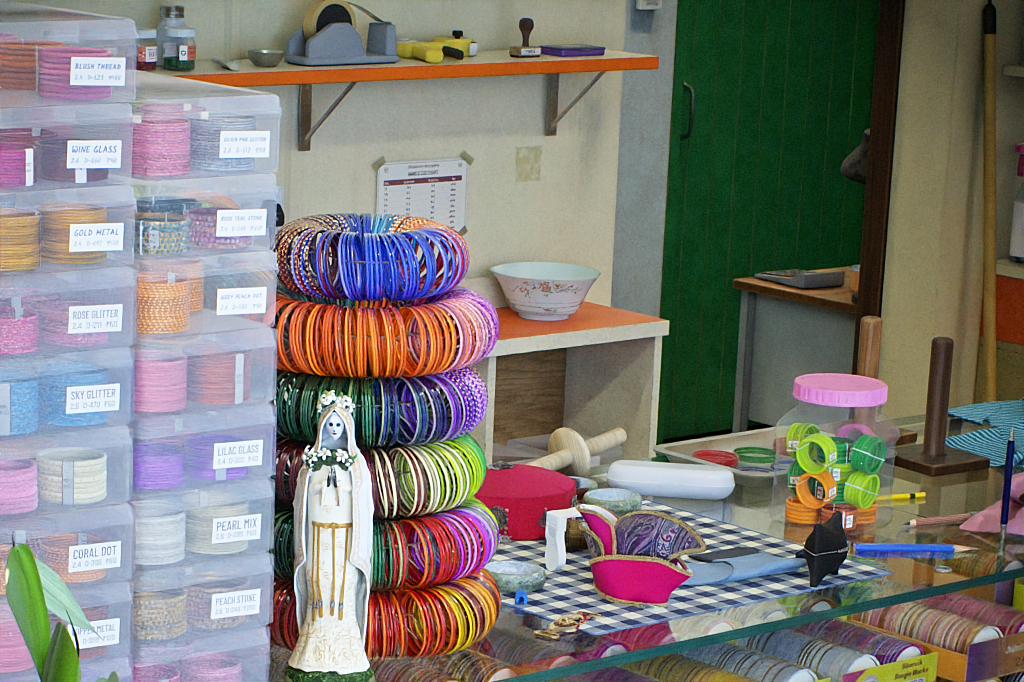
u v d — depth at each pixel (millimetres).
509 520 3485
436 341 3045
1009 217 6316
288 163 5032
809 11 8520
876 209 6301
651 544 3220
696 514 3658
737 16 8335
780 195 8616
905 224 6255
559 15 5354
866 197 6318
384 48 4931
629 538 3237
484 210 5344
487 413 5126
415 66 4909
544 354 5507
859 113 8756
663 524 3208
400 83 5151
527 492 3496
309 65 4827
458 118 5255
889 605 3325
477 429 5149
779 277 6715
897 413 6349
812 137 8648
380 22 5091
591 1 5397
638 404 5411
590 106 5455
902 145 6230
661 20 8057
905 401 6326
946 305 6247
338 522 2851
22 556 2020
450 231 2989
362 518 2850
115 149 2595
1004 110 6225
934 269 6212
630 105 8054
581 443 3754
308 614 2889
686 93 8273
